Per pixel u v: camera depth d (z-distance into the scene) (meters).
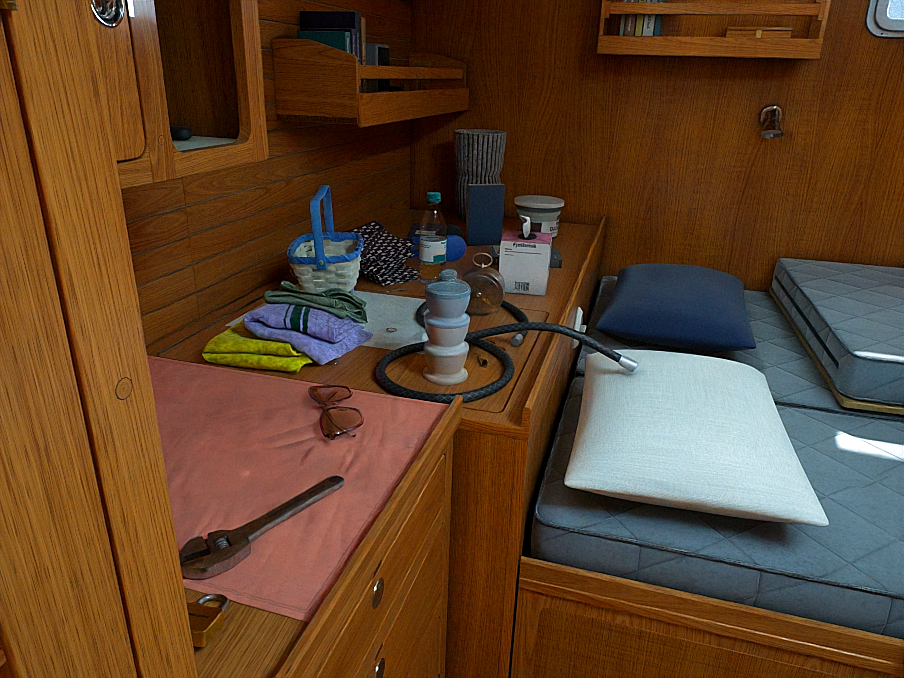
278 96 1.483
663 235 2.233
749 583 0.965
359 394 1.003
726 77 2.015
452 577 1.103
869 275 1.934
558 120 2.198
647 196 2.203
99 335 0.276
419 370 1.138
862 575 0.938
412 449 0.862
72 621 0.283
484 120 2.267
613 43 1.926
